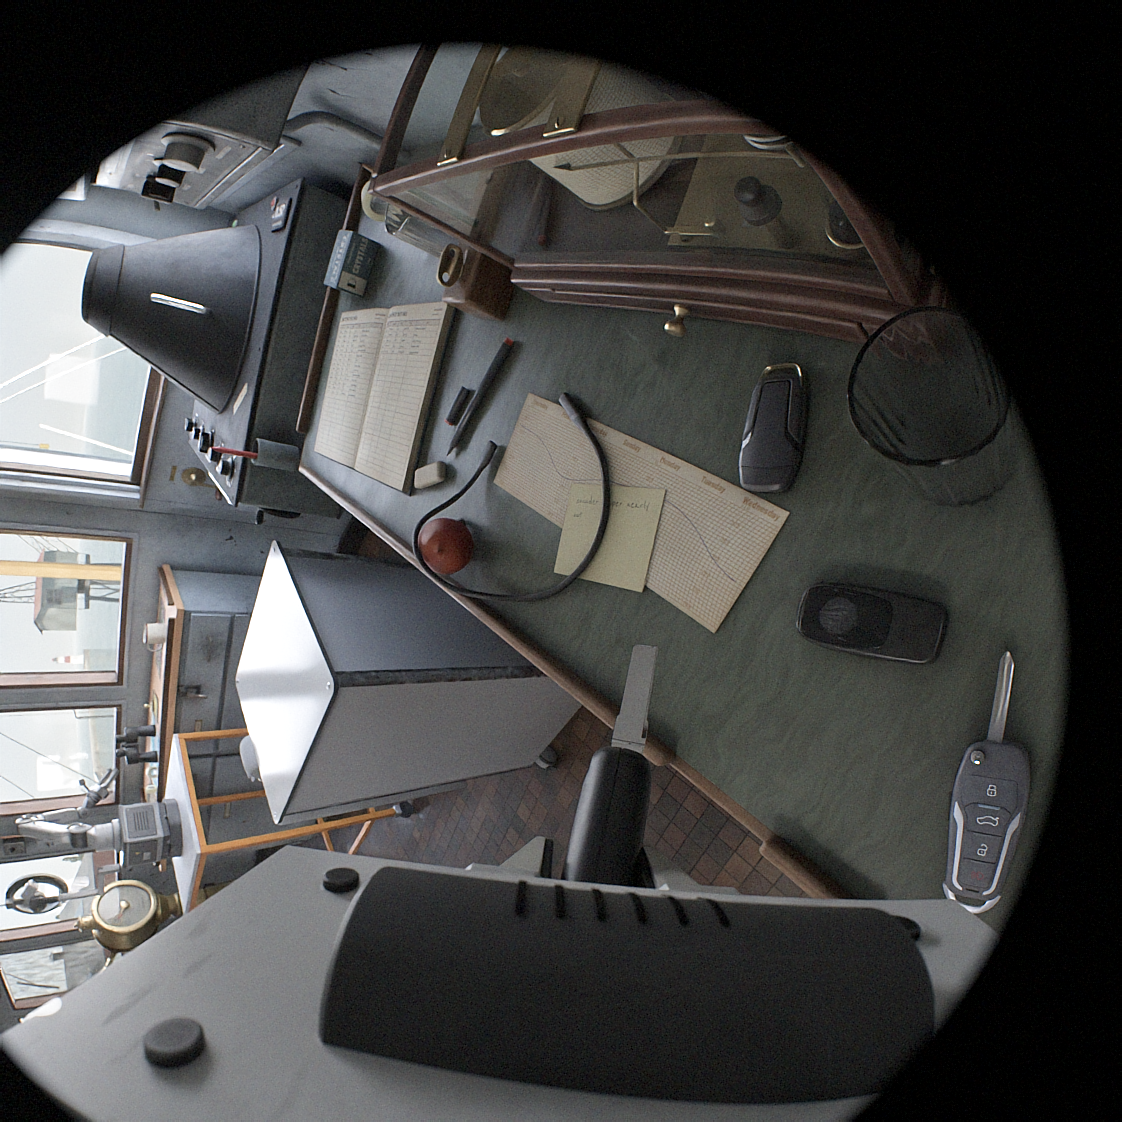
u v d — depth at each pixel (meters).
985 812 0.213
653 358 0.376
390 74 0.449
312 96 0.530
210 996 0.055
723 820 1.222
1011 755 0.205
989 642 0.226
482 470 0.532
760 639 0.321
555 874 1.646
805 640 0.300
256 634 1.211
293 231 0.817
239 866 3.794
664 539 0.372
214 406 1.084
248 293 0.916
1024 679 0.212
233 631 2.120
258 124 0.347
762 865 1.145
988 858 0.210
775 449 0.296
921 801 0.250
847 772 0.281
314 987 0.059
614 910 0.056
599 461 0.409
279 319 0.879
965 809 0.221
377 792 1.261
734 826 1.201
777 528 0.310
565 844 1.614
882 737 0.267
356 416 0.728
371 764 1.150
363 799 1.247
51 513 1.869
